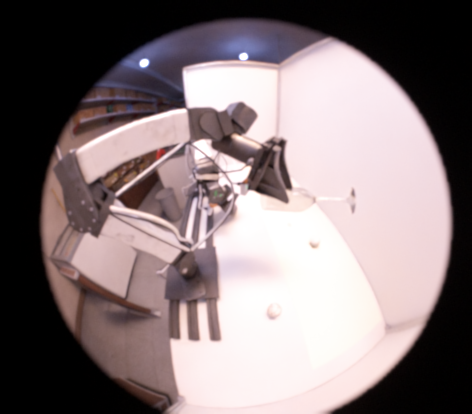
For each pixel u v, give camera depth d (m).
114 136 0.082
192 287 0.348
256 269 0.441
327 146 0.493
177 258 0.282
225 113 0.158
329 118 0.398
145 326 0.716
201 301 0.357
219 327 0.293
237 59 1.557
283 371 0.187
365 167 0.320
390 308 0.196
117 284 0.779
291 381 0.156
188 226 0.598
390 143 0.174
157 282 1.076
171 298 0.323
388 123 0.143
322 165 0.578
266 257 0.475
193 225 0.560
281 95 0.689
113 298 0.426
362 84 0.132
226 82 0.592
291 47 0.778
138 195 2.016
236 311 0.338
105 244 0.742
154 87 1.908
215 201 0.439
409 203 0.165
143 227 0.170
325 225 0.579
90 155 0.064
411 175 0.136
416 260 0.135
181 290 0.347
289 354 0.227
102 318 0.570
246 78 0.583
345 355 0.174
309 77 0.344
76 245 0.379
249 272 0.434
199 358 0.219
